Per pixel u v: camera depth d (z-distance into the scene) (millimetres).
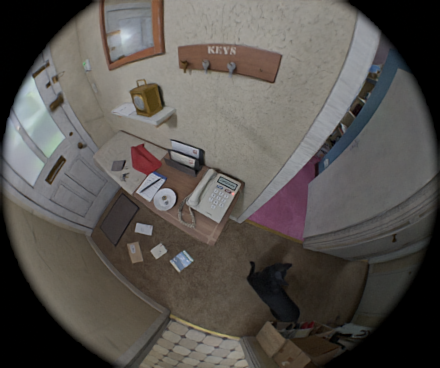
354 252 672
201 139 513
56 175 442
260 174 521
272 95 249
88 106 553
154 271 910
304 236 1138
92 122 676
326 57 103
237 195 570
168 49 215
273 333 411
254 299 813
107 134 907
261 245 1142
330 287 746
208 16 111
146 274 874
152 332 279
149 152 673
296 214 1339
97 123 735
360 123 741
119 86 404
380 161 387
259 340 413
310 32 74
